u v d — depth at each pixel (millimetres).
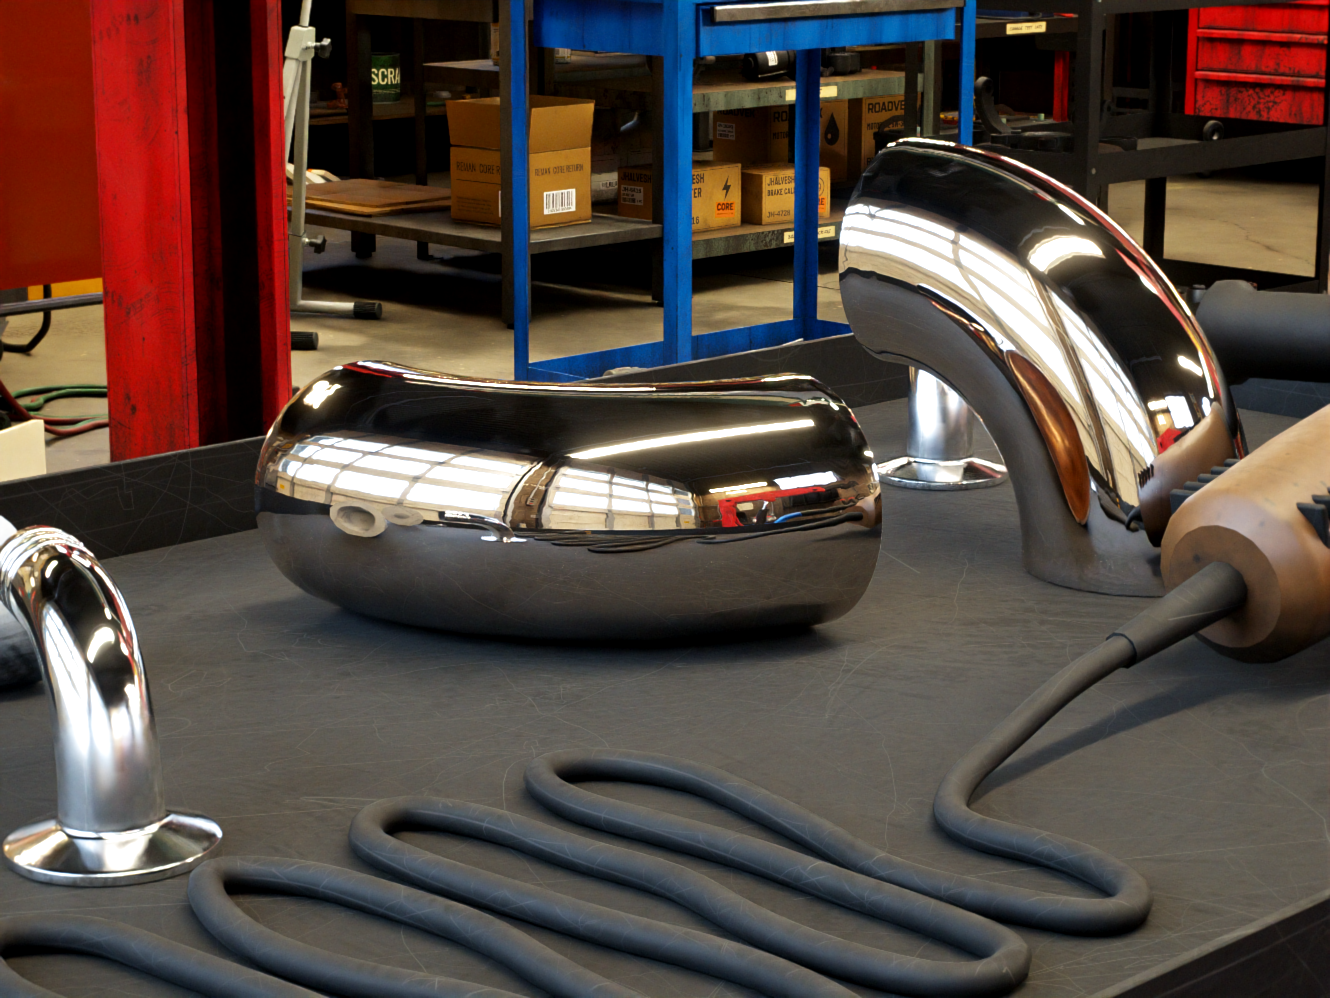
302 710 775
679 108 4705
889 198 929
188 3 3887
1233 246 7970
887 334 938
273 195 3826
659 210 6872
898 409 1187
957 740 750
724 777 696
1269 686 798
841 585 827
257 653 829
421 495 809
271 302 3893
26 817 689
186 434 3789
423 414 820
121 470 938
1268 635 780
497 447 806
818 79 5494
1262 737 753
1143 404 887
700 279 7354
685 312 4793
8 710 774
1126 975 594
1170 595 767
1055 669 814
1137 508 888
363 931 618
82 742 652
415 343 6410
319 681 801
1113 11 5447
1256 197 9072
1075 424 891
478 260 7681
